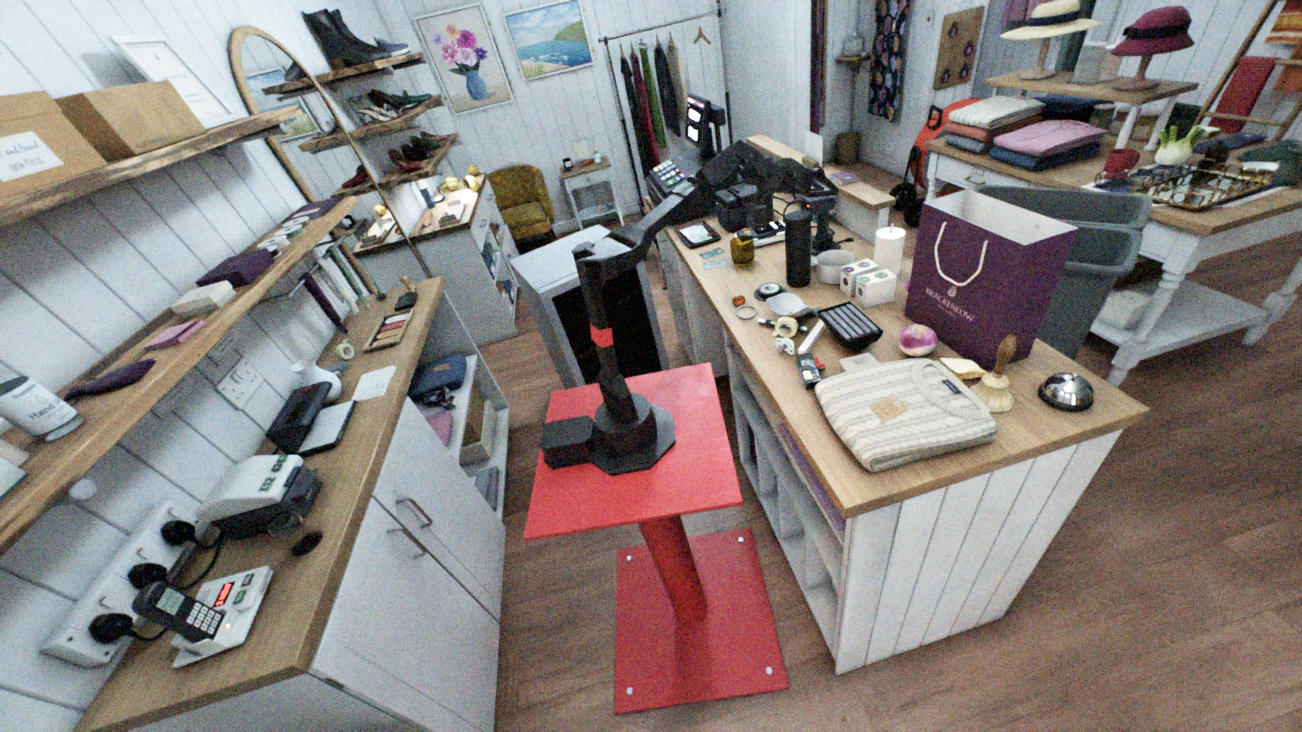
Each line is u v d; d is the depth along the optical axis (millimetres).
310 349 1634
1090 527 1578
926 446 827
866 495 821
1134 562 1472
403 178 2552
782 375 1104
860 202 1460
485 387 2414
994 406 905
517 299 3727
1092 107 2283
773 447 1445
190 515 1035
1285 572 1378
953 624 1358
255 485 1001
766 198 1783
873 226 1477
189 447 1114
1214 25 2924
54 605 804
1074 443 860
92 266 1021
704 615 1561
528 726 1432
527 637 1642
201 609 819
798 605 1558
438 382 2051
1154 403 1904
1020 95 2445
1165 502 1595
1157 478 1664
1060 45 3593
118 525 929
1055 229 857
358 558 1024
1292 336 2036
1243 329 2117
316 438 1258
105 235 1066
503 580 1831
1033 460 875
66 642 779
